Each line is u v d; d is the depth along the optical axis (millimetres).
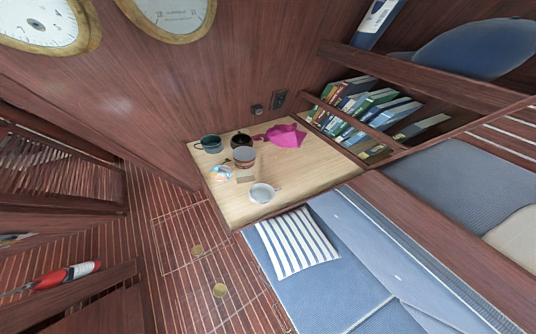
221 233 1214
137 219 1289
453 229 395
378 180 509
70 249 1149
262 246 815
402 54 414
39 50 241
